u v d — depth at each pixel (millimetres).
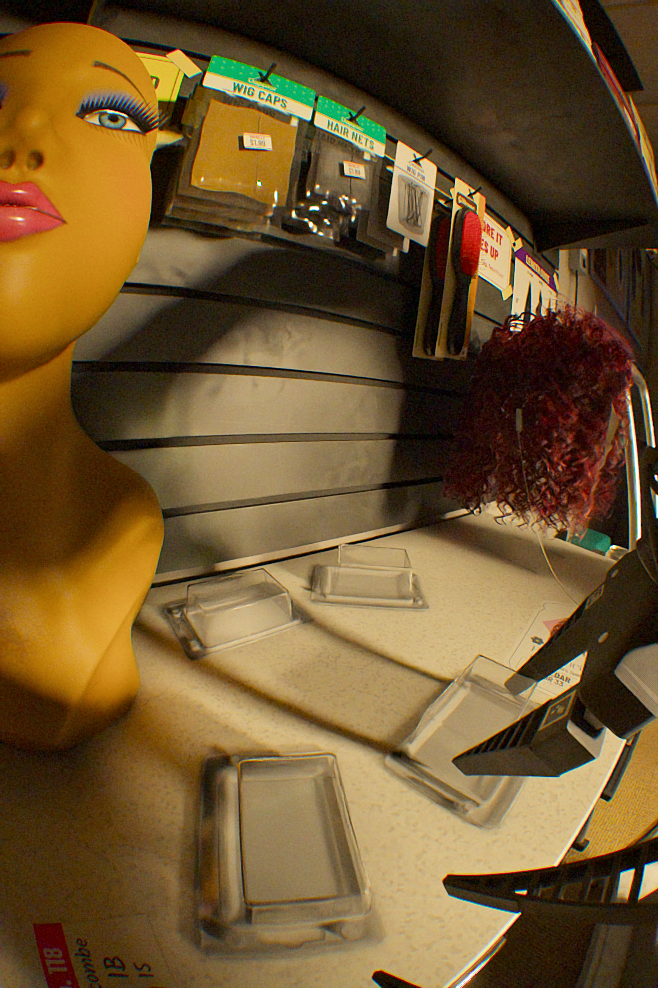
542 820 155
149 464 347
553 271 762
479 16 168
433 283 474
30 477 149
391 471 570
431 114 377
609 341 383
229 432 394
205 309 337
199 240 308
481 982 292
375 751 217
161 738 201
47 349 108
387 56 263
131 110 88
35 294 86
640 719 99
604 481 529
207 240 313
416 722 245
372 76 306
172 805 155
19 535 146
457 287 447
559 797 169
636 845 72
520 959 330
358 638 343
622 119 254
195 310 331
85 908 75
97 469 209
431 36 216
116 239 113
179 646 297
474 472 521
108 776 160
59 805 127
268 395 410
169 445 365
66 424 174
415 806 175
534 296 720
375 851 145
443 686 284
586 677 120
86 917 70
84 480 196
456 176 486
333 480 503
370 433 537
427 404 581
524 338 438
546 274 738
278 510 461
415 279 495
